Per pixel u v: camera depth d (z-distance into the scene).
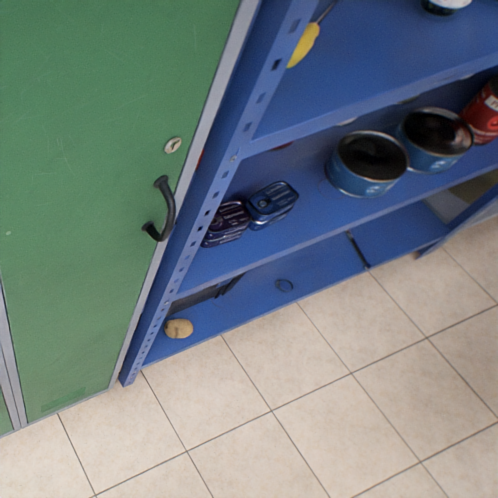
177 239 0.808
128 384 1.472
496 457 1.412
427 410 1.467
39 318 0.794
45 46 0.377
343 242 1.556
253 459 1.396
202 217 0.735
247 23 0.446
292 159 1.143
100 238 0.658
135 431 1.425
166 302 0.987
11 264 0.618
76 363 1.080
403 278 1.666
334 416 1.455
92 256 0.691
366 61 0.686
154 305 1.006
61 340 0.921
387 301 1.627
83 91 0.430
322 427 1.440
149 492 1.352
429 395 1.488
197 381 1.495
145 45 0.417
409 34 0.711
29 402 1.184
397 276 1.669
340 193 1.101
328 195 1.098
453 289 1.650
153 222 0.678
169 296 0.967
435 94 1.240
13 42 0.363
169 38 0.422
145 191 0.607
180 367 1.514
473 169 1.134
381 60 0.687
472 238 1.741
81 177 0.530
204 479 1.370
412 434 1.435
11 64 0.377
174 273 0.876
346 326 1.585
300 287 1.482
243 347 1.547
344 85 0.665
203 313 1.439
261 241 1.041
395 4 0.741
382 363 1.531
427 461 1.403
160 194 0.628
